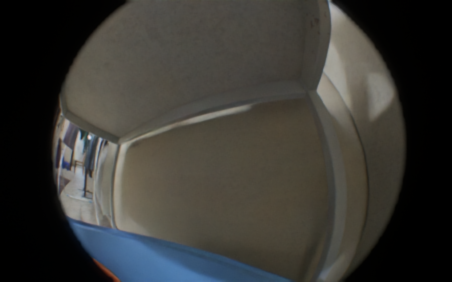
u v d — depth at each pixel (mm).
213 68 170
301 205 165
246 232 182
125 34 54
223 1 53
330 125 124
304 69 139
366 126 109
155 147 371
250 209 198
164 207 269
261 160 224
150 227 264
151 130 307
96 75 88
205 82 203
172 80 186
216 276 78
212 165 260
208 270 88
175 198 266
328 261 51
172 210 257
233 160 246
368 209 73
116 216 386
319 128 141
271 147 225
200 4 54
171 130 363
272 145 226
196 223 223
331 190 106
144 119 314
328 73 199
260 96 190
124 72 128
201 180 257
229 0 51
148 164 358
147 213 287
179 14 63
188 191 259
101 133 326
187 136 321
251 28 95
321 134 137
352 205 111
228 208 213
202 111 234
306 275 81
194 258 104
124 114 265
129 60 109
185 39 108
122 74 130
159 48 111
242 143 252
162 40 99
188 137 318
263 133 242
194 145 299
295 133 215
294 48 113
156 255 96
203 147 286
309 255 110
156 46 105
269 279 53
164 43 105
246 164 233
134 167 401
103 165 480
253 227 182
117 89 161
